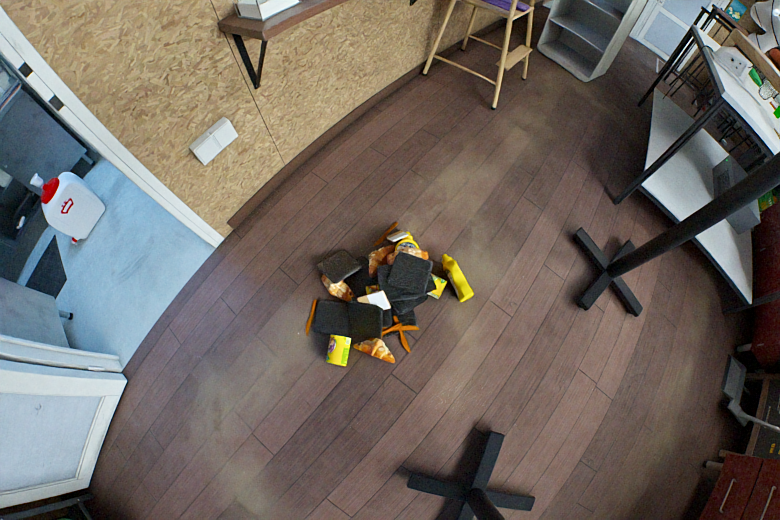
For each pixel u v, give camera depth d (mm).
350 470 877
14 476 333
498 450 841
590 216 1213
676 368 944
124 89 463
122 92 463
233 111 818
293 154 1224
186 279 1120
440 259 1141
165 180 756
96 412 786
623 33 1186
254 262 1144
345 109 1296
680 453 795
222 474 849
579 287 1095
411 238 1127
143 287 1108
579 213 1218
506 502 771
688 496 699
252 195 1173
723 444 760
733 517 379
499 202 1231
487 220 1200
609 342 1010
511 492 830
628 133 1448
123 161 585
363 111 1410
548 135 1390
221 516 782
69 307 1064
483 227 1189
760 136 425
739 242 928
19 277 1131
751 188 363
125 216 1252
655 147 1119
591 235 1178
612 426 888
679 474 756
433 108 1440
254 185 1145
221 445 891
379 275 996
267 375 992
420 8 1118
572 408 929
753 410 761
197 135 761
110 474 782
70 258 1172
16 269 1155
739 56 467
